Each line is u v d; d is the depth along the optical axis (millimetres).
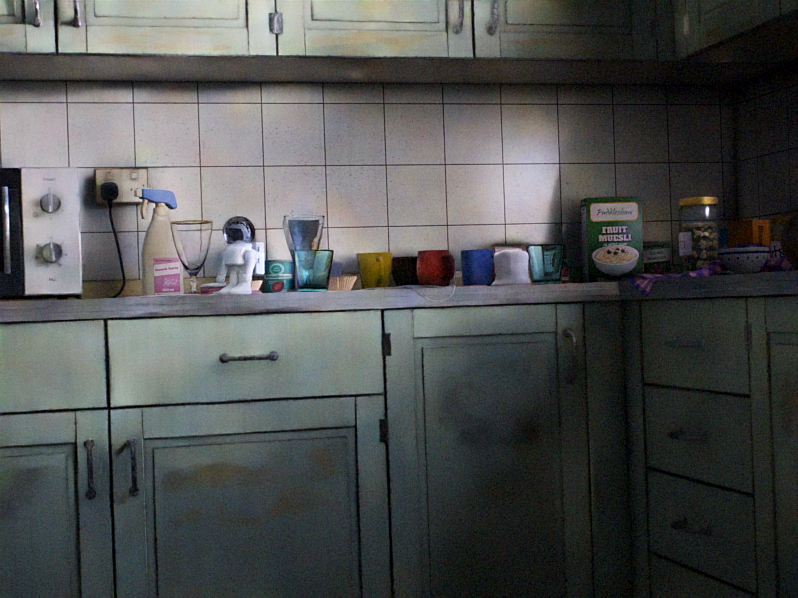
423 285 2730
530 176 3324
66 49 2746
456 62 2999
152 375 2503
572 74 3213
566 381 2702
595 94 3369
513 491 2675
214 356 2531
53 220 2611
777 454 2163
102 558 2475
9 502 2438
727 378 2308
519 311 2682
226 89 3142
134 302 2488
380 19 2911
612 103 3380
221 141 3137
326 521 2581
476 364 2660
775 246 2817
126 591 2485
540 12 3002
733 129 3468
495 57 2973
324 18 2881
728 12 2831
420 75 3152
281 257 3168
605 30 3044
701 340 2394
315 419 2577
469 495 2652
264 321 2556
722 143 3453
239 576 2539
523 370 2684
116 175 3048
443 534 2638
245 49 2836
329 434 2589
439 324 2641
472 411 2657
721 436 2337
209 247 3127
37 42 2732
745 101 3402
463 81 3259
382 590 2604
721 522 2347
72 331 2468
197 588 2519
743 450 2261
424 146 3258
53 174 2613
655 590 2628
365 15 2903
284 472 2563
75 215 2622
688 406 2459
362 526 2596
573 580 2701
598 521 2717
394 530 2612
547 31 3010
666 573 2575
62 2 2745
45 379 2455
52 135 3043
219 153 3136
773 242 2823
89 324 2476
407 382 2623
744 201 3425
